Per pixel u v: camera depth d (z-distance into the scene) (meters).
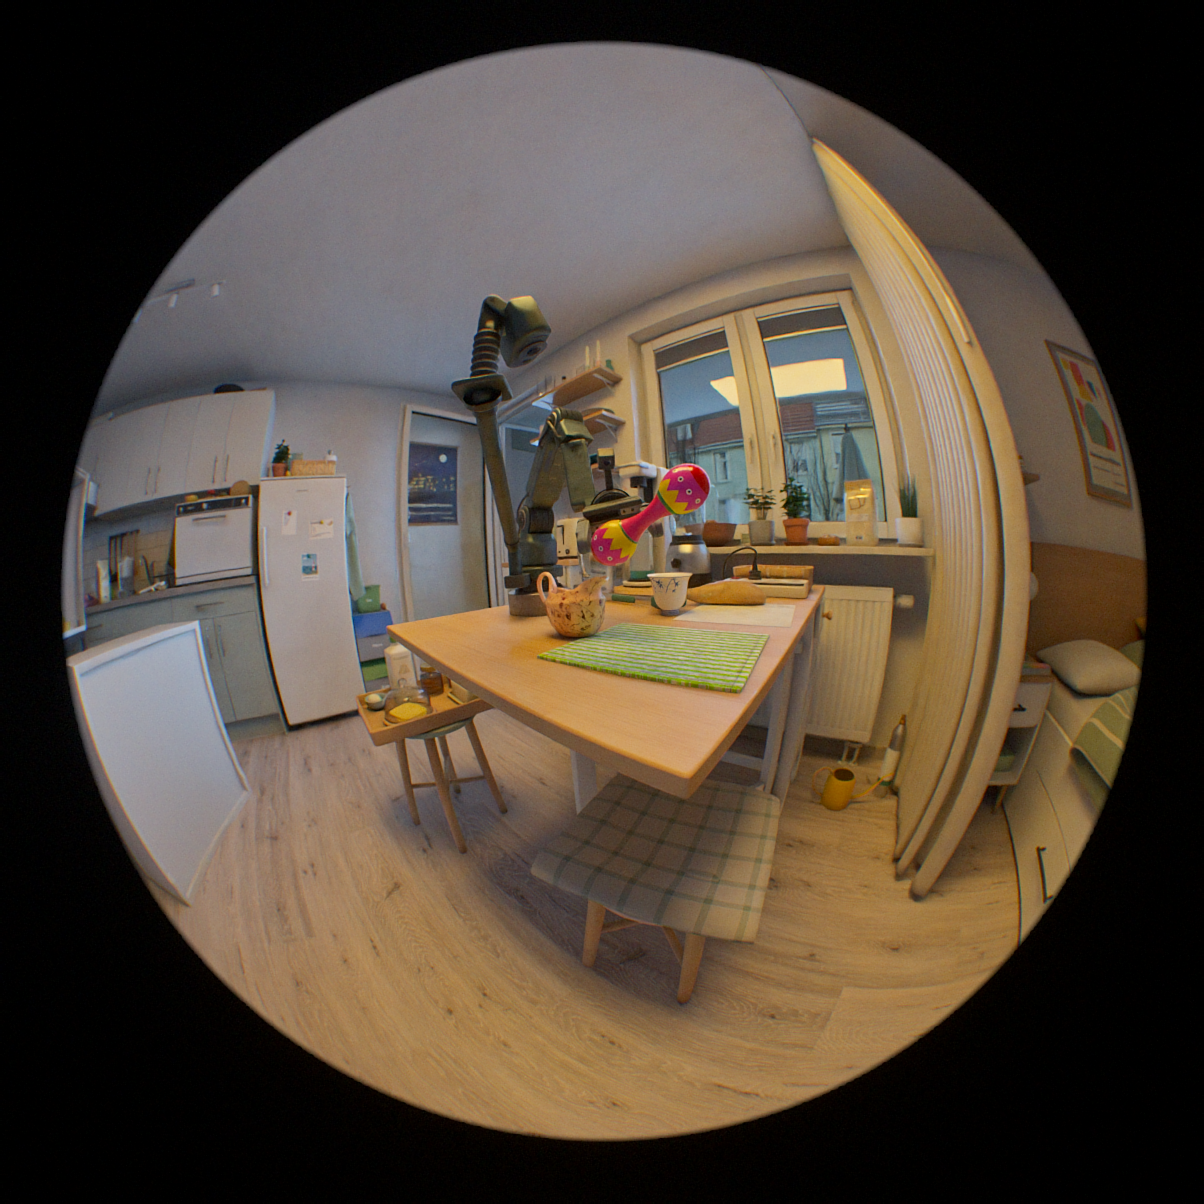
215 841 0.304
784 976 0.294
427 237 0.735
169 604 0.622
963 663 0.431
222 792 0.484
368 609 1.918
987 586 0.348
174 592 0.644
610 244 0.985
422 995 0.248
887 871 0.463
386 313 1.166
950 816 0.332
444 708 0.863
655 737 0.214
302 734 1.248
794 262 0.878
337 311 0.967
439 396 2.353
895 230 0.214
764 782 0.816
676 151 0.402
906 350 0.567
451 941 0.438
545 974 0.388
